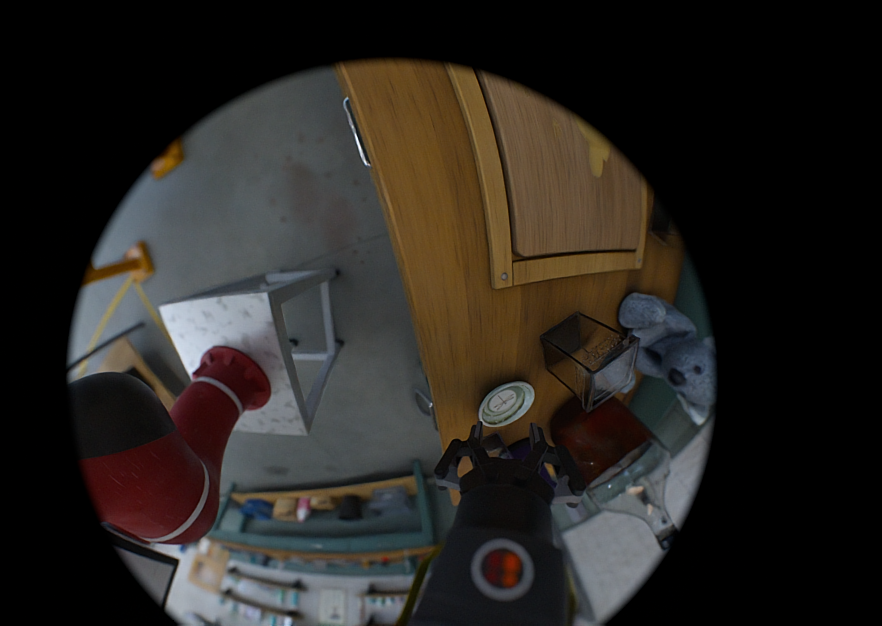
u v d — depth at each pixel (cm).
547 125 7.4
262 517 215.7
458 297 19.4
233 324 34.6
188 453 16.9
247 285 59.1
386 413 151.8
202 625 86.2
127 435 8.8
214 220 64.7
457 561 6.4
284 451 178.8
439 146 10.8
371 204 71.9
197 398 28.6
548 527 8.8
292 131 47.0
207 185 53.2
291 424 53.7
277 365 41.5
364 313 103.5
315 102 39.5
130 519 8.2
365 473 210.9
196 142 37.1
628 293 18.3
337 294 96.2
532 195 11.9
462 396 28.2
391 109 8.7
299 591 144.8
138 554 10.8
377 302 100.3
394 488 189.8
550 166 9.9
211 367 35.3
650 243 13.2
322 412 147.4
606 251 15.1
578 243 14.1
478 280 18.3
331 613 124.2
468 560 6.1
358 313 103.2
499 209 13.4
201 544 191.3
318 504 194.0
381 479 222.4
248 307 33.0
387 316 105.3
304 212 71.1
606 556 39.4
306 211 70.9
